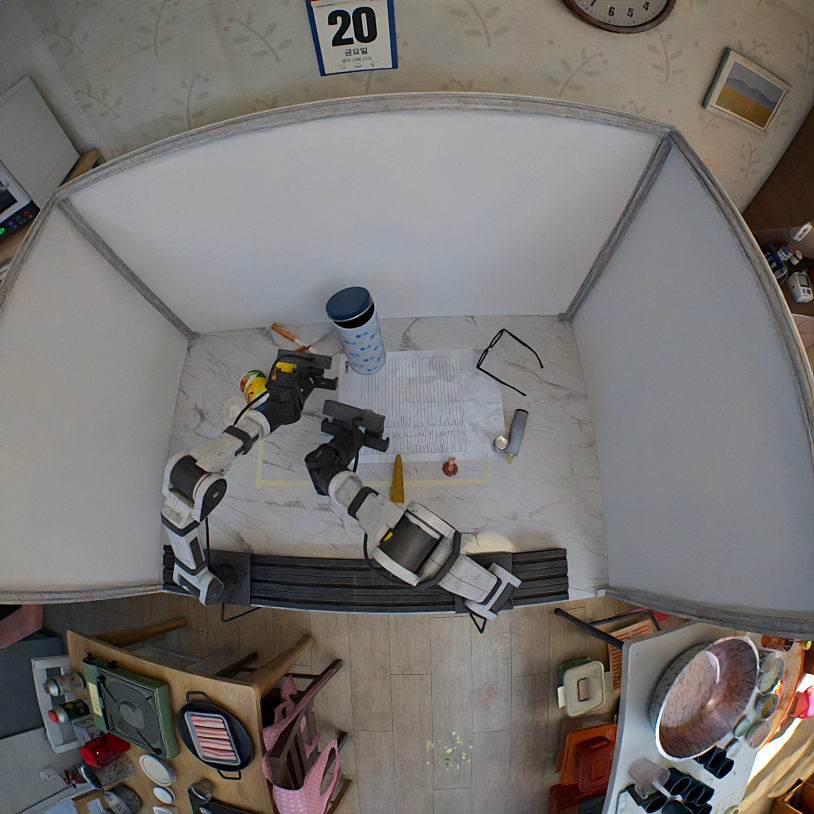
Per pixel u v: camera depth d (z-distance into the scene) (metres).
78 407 0.599
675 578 0.513
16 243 0.628
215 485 0.526
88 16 0.336
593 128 0.461
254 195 0.596
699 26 0.420
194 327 1.015
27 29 0.253
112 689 0.685
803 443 0.273
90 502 0.609
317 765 0.714
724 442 0.425
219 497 0.548
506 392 0.941
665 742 0.582
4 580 0.337
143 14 0.416
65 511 0.533
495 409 0.926
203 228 0.656
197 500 0.508
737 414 0.398
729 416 0.415
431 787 1.148
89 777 0.452
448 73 0.737
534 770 1.146
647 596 0.584
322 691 1.355
